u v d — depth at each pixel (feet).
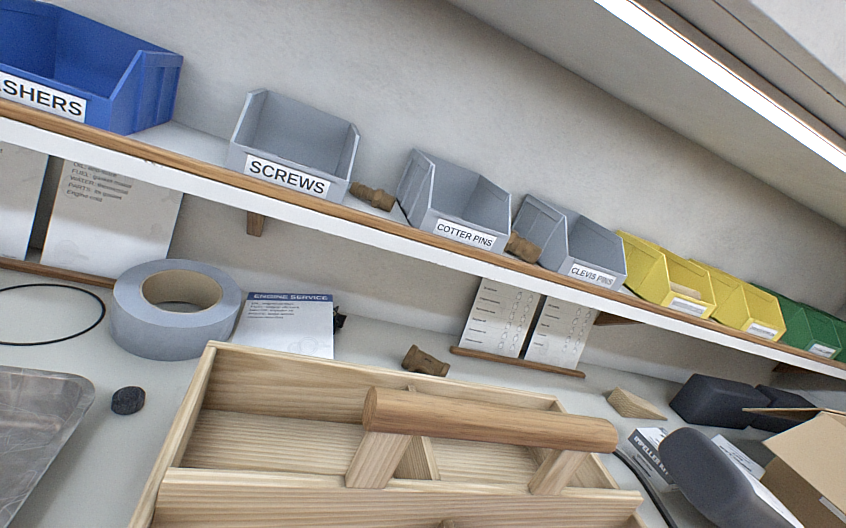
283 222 1.713
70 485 0.888
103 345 1.254
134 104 1.111
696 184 2.156
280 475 0.755
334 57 1.479
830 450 1.769
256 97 1.233
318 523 0.813
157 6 1.294
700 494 1.388
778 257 2.590
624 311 1.684
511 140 1.791
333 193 1.220
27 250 1.499
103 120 0.999
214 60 1.396
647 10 0.830
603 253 1.819
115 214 1.483
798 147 1.382
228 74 1.424
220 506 0.723
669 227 2.249
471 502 0.911
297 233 1.750
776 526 1.371
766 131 1.362
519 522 1.003
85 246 1.473
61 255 1.455
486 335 2.143
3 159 1.347
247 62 1.421
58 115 0.973
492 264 1.420
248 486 0.717
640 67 1.280
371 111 1.595
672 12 0.843
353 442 1.265
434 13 1.491
